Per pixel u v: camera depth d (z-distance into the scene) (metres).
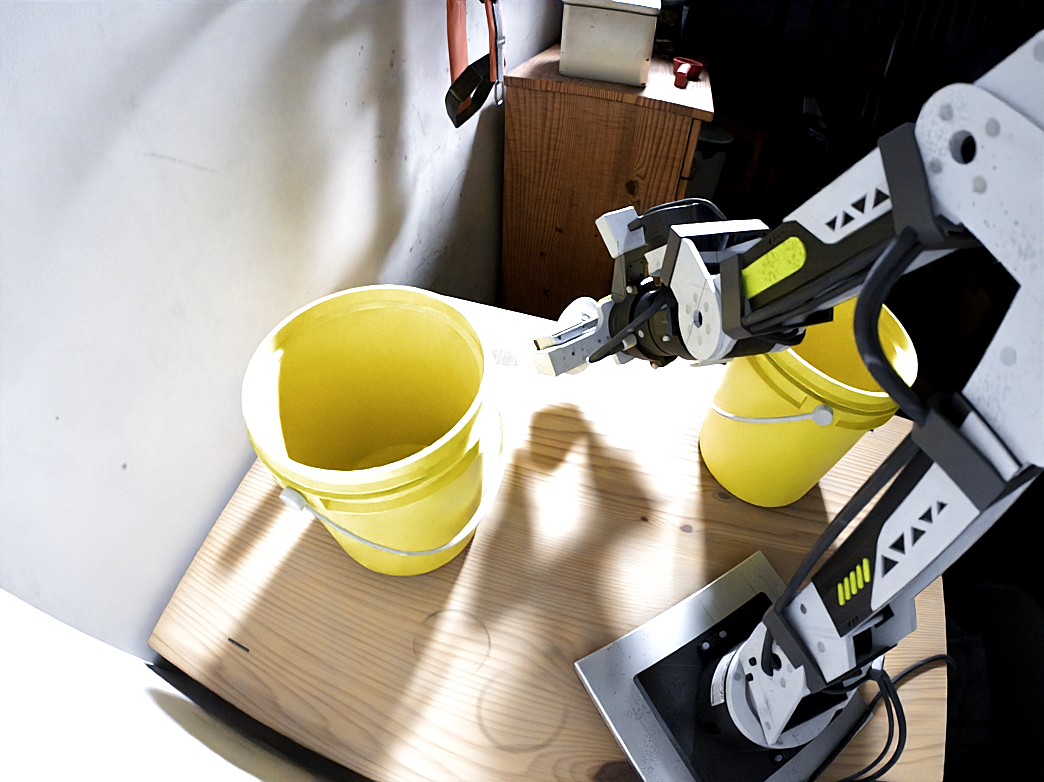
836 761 0.294
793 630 0.230
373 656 0.369
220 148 0.344
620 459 0.513
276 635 0.371
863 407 0.326
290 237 0.480
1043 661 0.592
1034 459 0.097
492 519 0.463
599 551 0.444
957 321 1.718
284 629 0.376
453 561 0.433
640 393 0.575
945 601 0.878
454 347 0.381
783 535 0.453
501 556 0.439
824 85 2.851
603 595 0.416
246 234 0.413
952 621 0.790
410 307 0.380
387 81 0.549
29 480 0.229
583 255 1.134
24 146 0.173
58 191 0.211
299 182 0.464
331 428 0.433
